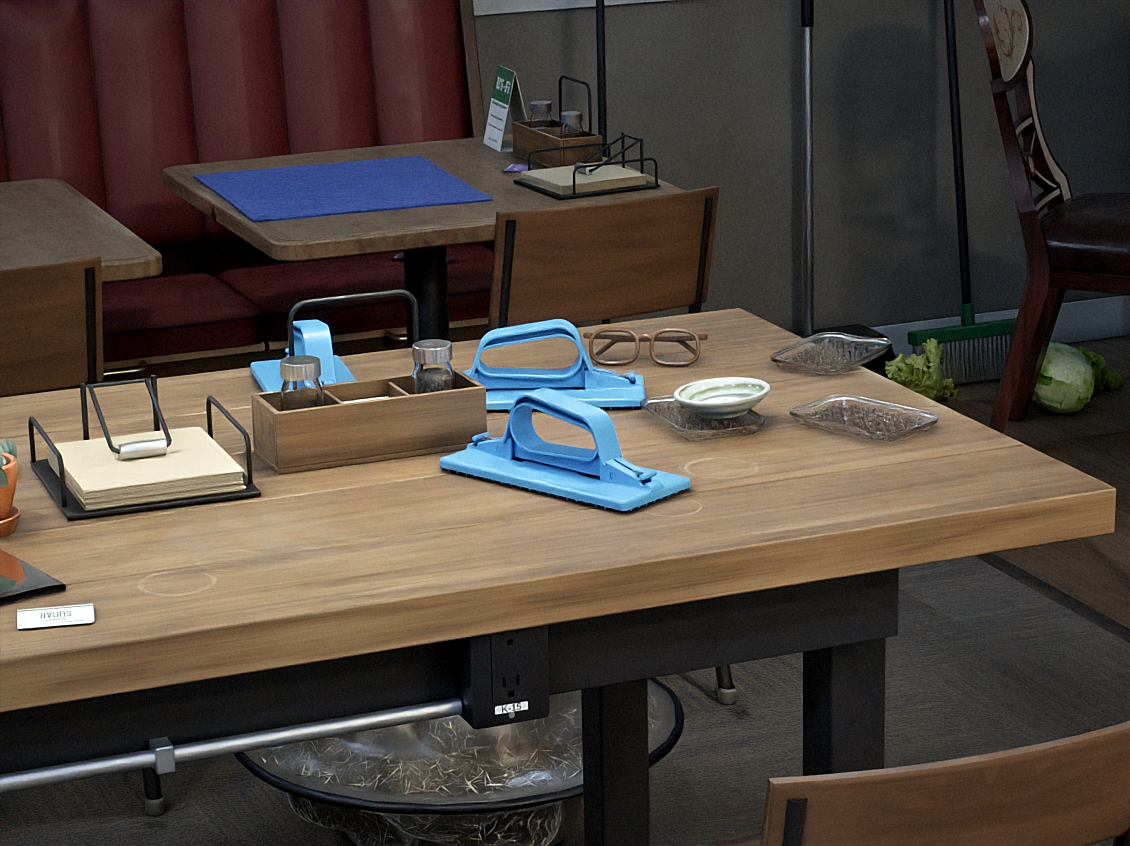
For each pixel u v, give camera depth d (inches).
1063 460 232.47
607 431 104.23
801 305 257.39
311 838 163.75
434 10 231.17
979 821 82.48
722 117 249.79
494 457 107.42
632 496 102.30
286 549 98.98
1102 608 198.10
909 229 259.76
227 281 222.98
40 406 117.83
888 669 187.71
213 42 224.66
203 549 99.19
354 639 93.52
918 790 81.20
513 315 169.01
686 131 248.79
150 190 223.80
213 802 169.06
